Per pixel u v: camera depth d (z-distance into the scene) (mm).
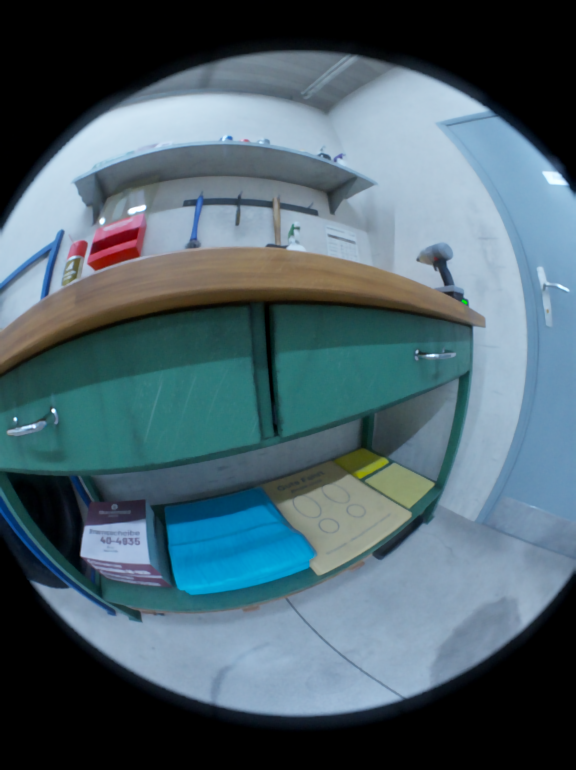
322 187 725
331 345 251
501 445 515
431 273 711
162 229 507
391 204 726
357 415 312
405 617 240
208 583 289
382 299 221
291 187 694
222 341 193
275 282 160
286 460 948
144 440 167
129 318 151
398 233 779
